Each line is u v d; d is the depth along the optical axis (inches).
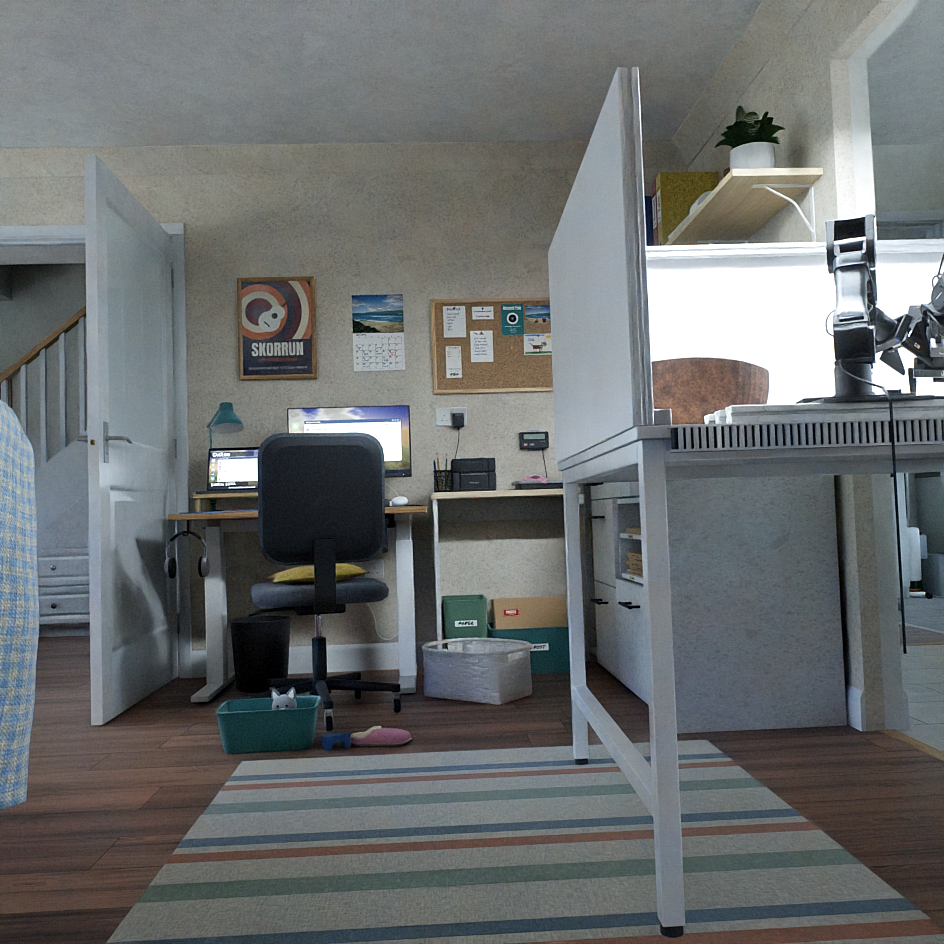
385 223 168.01
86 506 230.17
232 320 165.68
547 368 167.59
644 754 100.47
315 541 117.82
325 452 118.42
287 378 164.77
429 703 132.34
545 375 167.51
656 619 58.38
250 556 163.60
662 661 58.25
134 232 146.25
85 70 135.12
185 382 164.12
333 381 166.00
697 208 128.59
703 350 101.61
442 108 151.68
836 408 59.44
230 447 160.48
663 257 101.60
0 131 154.78
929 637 179.67
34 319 268.95
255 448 160.68
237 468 159.10
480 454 166.62
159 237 158.52
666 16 125.65
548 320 168.04
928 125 165.18
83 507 230.12
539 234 169.33
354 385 166.15
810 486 112.29
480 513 164.47
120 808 87.85
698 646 110.56
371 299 166.96
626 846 73.18
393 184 168.47
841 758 96.71
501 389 166.73
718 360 77.02
